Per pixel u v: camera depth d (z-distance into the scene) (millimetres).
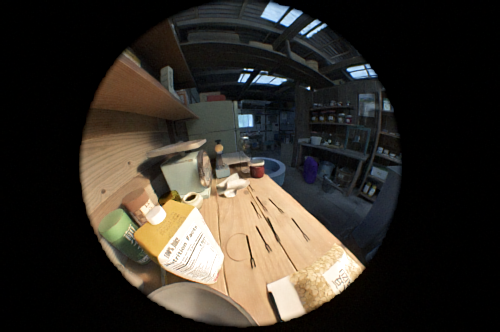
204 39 516
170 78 228
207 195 351
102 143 110
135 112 226
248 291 94
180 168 300
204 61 804
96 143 89
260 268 135
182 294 62
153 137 374
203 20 362
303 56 1071
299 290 74
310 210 1007
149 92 156
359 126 819
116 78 54
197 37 482
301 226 212
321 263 100
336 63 837
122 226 88
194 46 528
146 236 52
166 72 207
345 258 80
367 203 728
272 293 84
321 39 522
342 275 55
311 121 1968
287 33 521
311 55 980
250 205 320
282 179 1559
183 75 443
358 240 358
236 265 145
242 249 180
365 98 667
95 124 78
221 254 137
